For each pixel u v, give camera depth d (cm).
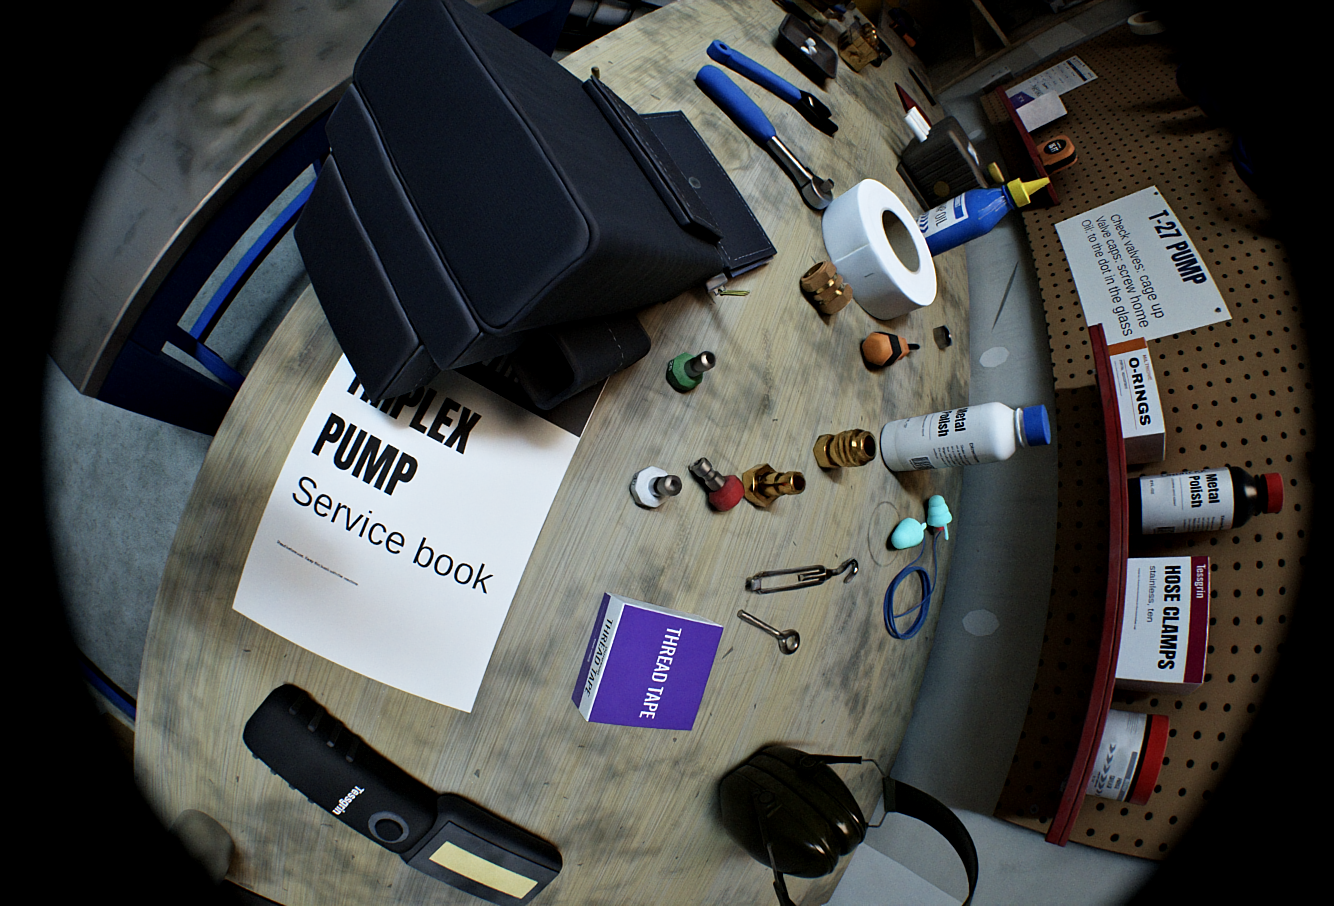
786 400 32.6
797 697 29.8
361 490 16.8
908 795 19.1
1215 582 16.2
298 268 78.0
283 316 75.8
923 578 40.3
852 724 33.1
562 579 22.1
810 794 20.2
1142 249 31.6
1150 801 12.2
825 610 32.3
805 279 34.2
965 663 37.4
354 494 16.6
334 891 10.7
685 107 32.0
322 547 15.4
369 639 15.9
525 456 21.4
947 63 101.5
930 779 32.4
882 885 27.4
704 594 26.6
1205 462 20.5
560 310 13.2
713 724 25.6
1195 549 19.2
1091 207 40.5
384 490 17.4
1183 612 14.9
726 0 40.7
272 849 9.6
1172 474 20.3
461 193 10.5
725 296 30.7
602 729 21.8
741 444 29.6
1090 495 31.7
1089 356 36.8
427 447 18.8
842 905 28.6
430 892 13.9
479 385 20.5
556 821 19.1
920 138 50.3
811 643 31.1
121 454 46.1
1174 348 26.1
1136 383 25.0
